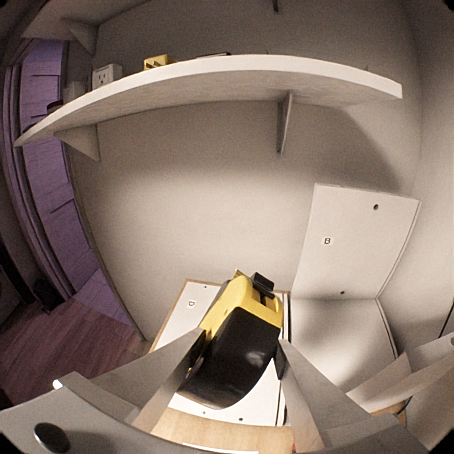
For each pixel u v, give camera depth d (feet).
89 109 0.722
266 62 0.454
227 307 0.406
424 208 0.979
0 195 2.417
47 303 3.516
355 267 1.326
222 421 0.741
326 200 1.149
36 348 2.378
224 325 0.334
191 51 1.072
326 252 1.322
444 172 0.705
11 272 4.151
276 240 1.673
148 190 1.709
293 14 0.774
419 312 0.839
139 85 0.553
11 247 2.839
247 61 0.464
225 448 0.555
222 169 1.482
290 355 0.276
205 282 1.922
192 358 0.279
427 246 0.913
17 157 2.368
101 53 1.112
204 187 1.584
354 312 1.356
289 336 1.320
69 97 0.912
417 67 0.624
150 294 2.499
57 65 2.478
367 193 1.054
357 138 1.130
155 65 0.640
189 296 1.679
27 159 2.608
